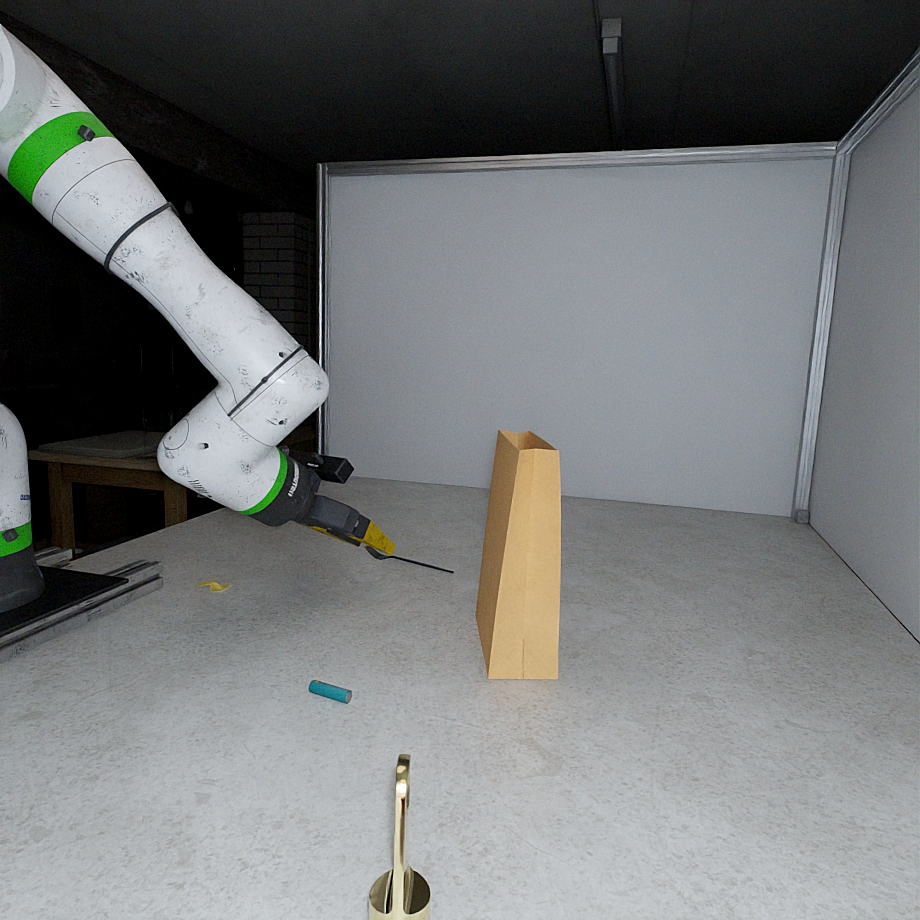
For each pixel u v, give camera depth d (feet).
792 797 1.938
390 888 1.404
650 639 2.976
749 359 5.327
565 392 5.757
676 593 3.566
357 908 1.502
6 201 18.413
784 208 5.113
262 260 14.123
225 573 3.619
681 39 7.557
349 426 6.353
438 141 11.592
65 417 23.617
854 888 1.613
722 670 2.707
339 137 11.576
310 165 13.467
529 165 5.480
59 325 23.059
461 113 10.174
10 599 2.673
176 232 2.580
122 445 8.326
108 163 2.453
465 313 5.897
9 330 21.282
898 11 6.808
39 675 2.472
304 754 2.054
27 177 2.413
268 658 2.667
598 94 9.237
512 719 2.290
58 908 1.476
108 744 2.070
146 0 7.133
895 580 3.389
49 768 1.947
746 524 5.111
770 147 4.995
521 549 2.556
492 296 5.811
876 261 4.094
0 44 2.162
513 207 5.658
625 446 5.684
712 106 9.531
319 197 6.010
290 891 1.541
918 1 6.610
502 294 5.785
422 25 7.446
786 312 5.209
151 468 7.737
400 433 6.223
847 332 4.587
